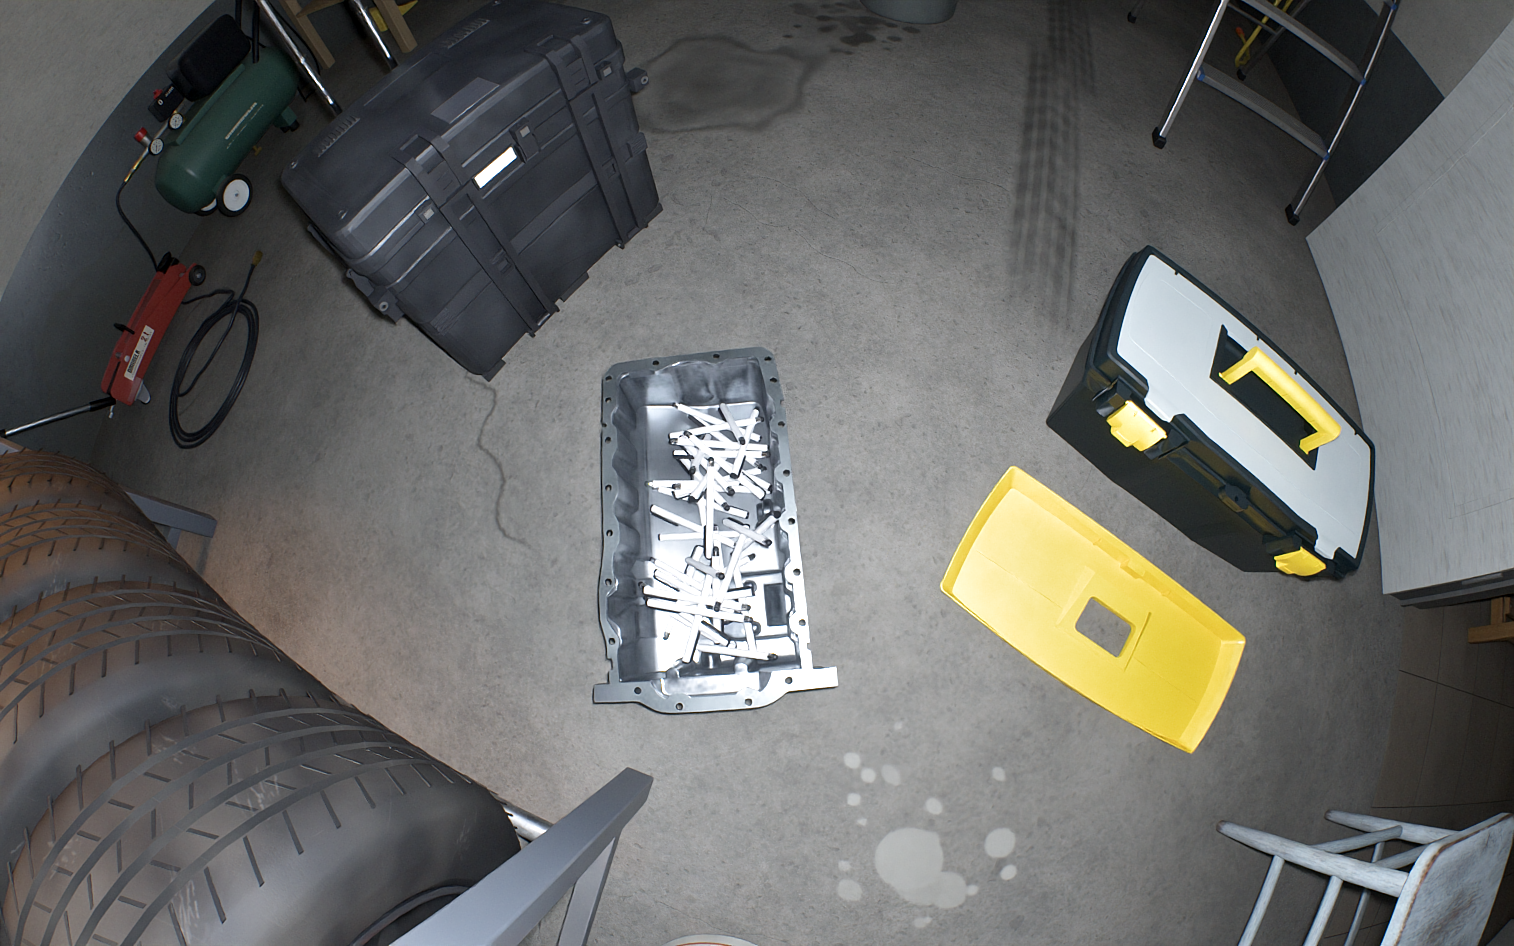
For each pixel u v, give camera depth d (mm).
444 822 321
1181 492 649
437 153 459
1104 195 913
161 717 221
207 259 934
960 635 705
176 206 783
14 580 152
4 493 189
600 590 606
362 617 703
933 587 722
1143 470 668
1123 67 1063
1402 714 627
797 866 625
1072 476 762
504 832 432
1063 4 1152
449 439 778
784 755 666
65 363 625
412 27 1173
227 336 854
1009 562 726
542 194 634
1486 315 416
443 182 483
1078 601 702
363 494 755
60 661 148
